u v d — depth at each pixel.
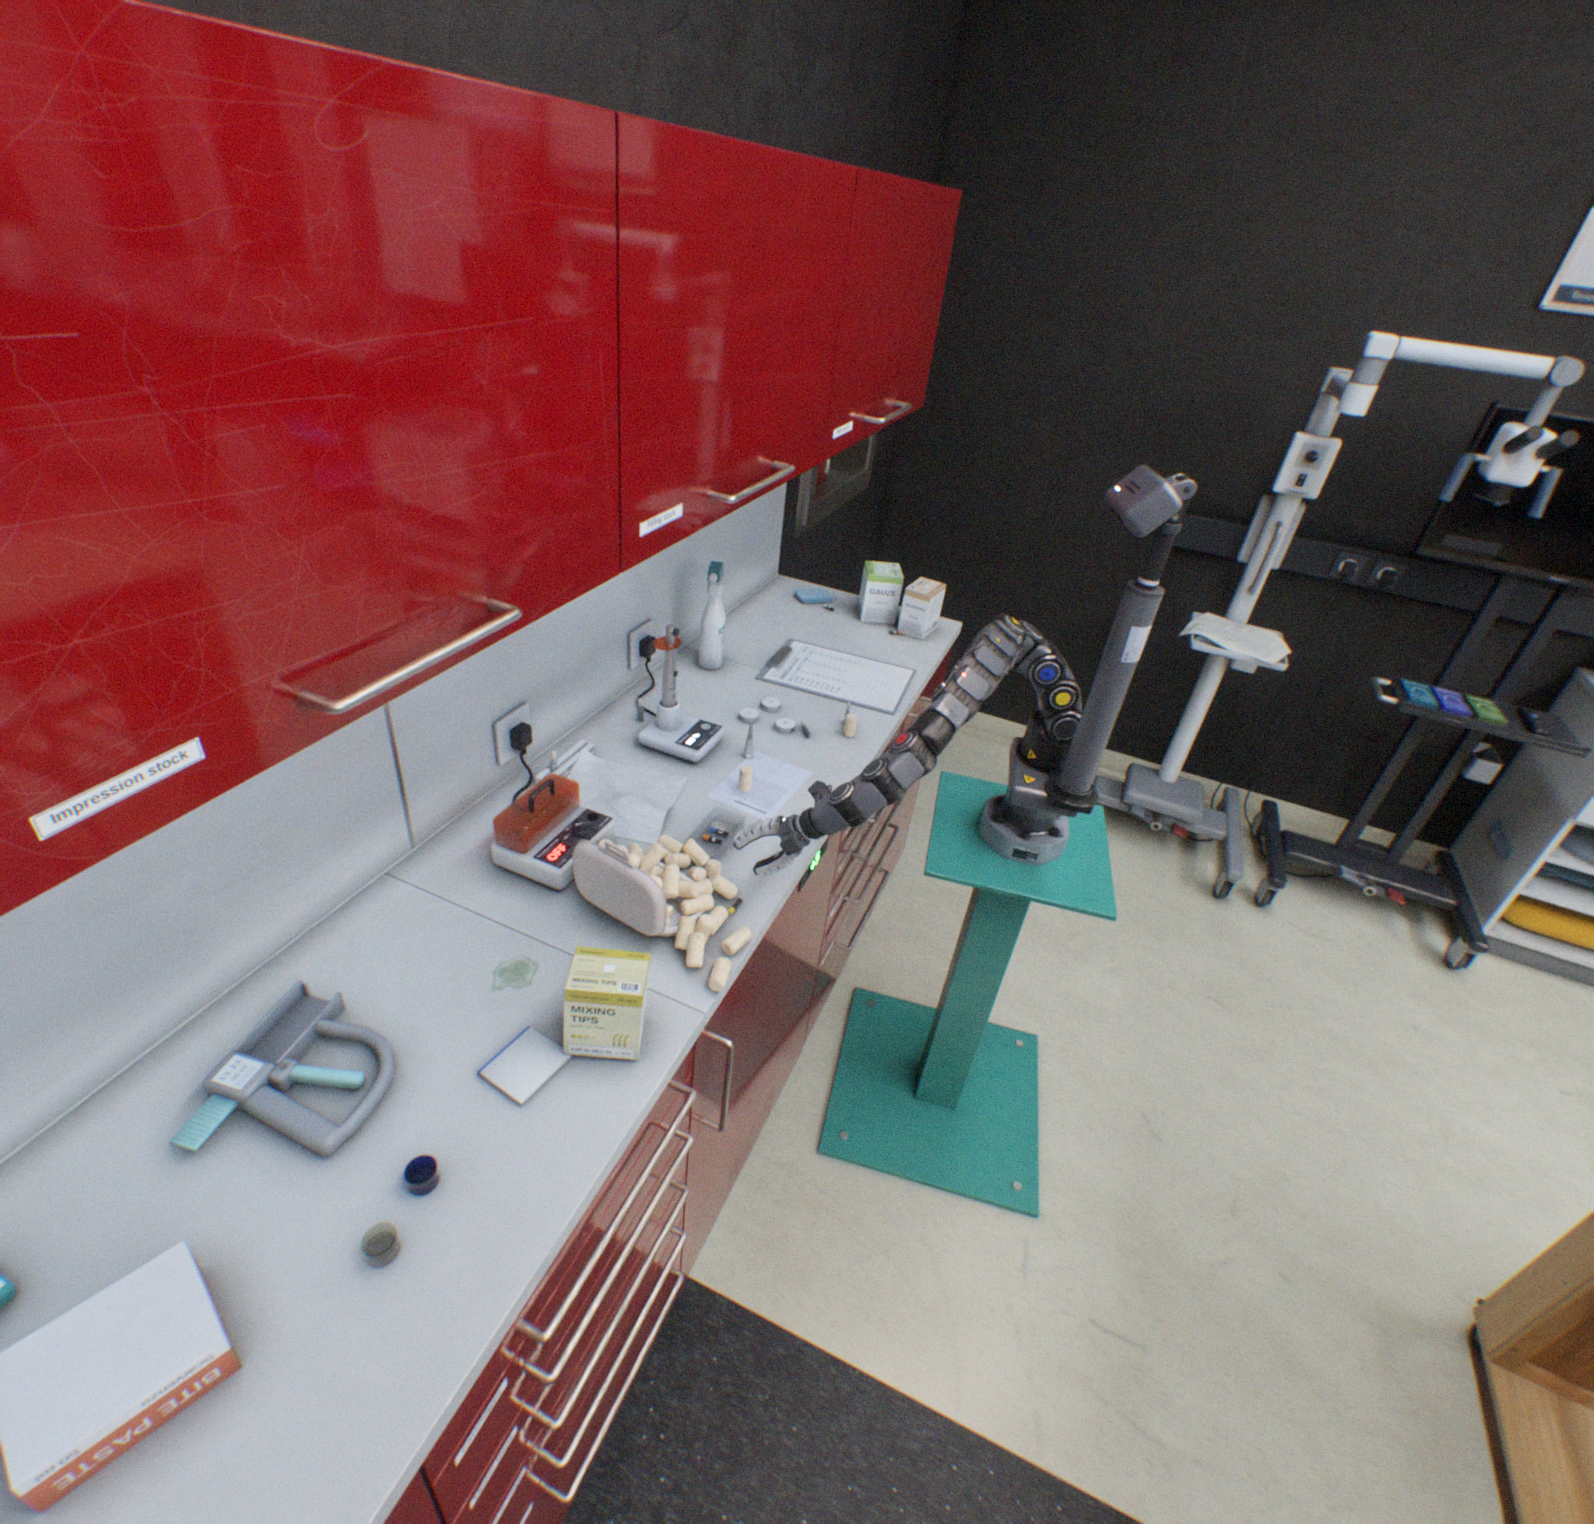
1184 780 2.953
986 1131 1.966
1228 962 2.533
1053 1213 1.832
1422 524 2.554
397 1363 0.739
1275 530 2.432
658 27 1.246
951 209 1.731
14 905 0.477
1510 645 2.612
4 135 0.376
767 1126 1.935
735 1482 1.396
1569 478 2.056
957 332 2.816
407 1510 0.736
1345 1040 2.324
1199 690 2.744
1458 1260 1.835
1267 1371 1.615
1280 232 2.363
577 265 0.747
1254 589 2.475
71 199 0.405
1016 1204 1.827
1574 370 1.791
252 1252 0.801
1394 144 2.188
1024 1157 1.921
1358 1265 1.804
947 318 2.808
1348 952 2.623
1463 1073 2.269
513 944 1.150
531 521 0.795
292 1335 0.749
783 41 1.573
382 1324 0.763
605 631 1.611
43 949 0.822
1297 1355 1.644
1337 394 2.060
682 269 0.899
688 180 0.861
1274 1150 2.016
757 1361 1.544
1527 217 2.155
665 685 1.535
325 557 0.597
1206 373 2.591
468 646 0.766
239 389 0.506
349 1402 0.713
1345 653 2.809
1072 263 2.594
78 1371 0.668
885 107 2.100
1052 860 1.555
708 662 1.849
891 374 1.694
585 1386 1.142
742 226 0.987
